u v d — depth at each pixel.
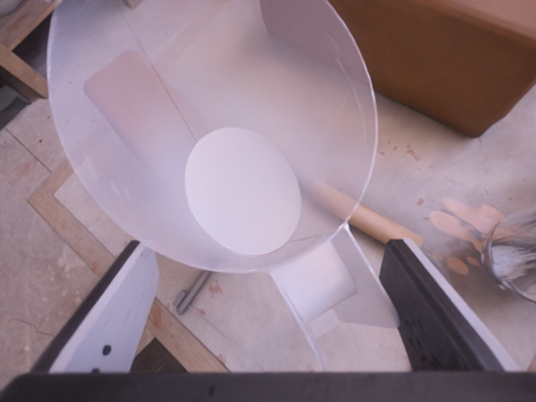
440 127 0.356
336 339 0.305
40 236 1.246
